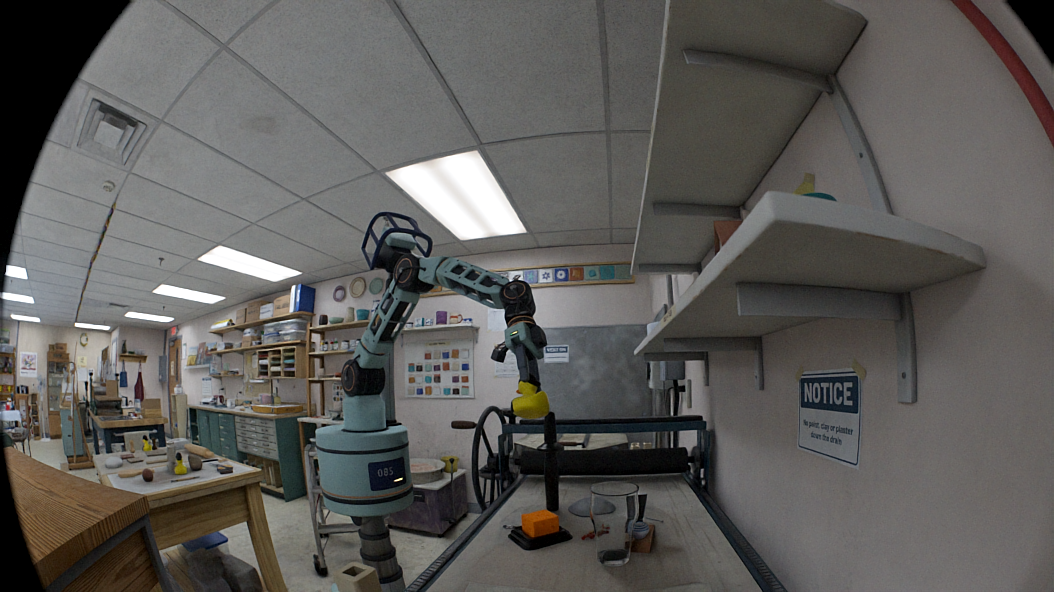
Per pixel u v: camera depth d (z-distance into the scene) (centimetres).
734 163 57.1
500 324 306.6
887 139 22.9
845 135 30.9
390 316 97.3
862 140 26.7
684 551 63.2
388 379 121.5
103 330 248.2
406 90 100.9
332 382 327.0
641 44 85.9
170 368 392.5
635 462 117.2
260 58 52.6
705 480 112.1
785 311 28.9
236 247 195.7
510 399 304.0
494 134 142.1
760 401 75.4
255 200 144.4
